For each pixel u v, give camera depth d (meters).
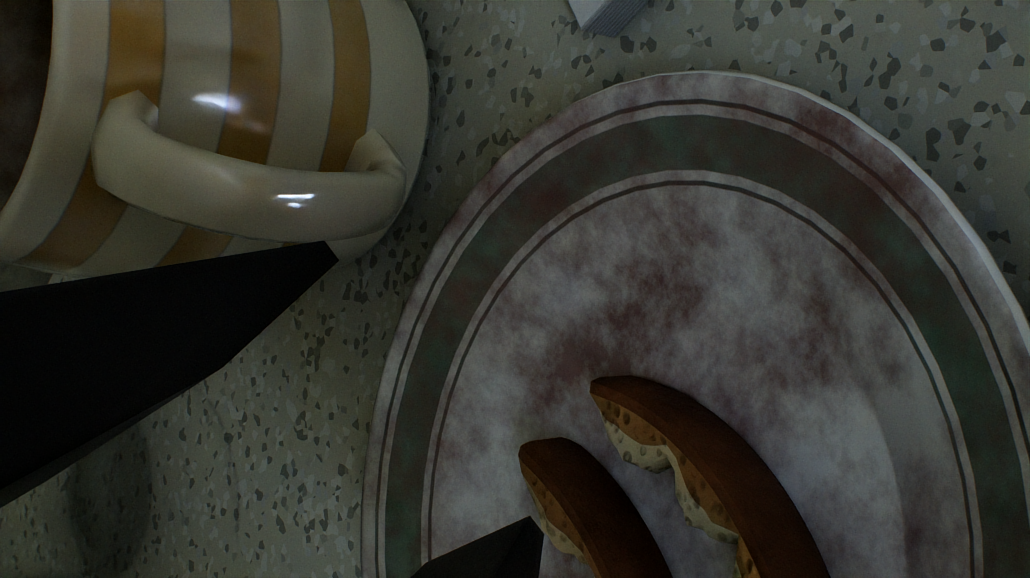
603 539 0.281
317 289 0.383
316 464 0.379
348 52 0.331
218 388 0.413
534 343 0.313
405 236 0.359
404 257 0.359
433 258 0.326
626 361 0.296
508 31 0.337
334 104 0.327
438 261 0.326
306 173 0.295
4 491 0.075
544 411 0.312
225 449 0.409
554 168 0.304
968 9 0.254
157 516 0.432
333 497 0.373
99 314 0.080
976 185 0.251
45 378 0.075
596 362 0.302
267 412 0.396
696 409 0.276
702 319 0.283
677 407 0.275
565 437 0.307
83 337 0.079
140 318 0.082
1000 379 0.230
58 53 0.292
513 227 0.313
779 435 0.269
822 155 0.256
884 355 0.250
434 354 0.328
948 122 0.255
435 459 0.328
